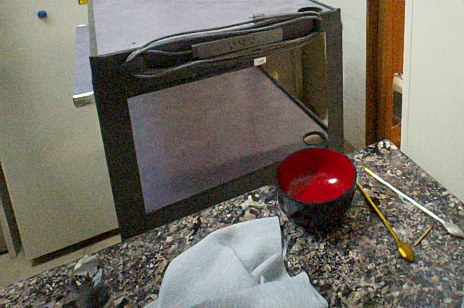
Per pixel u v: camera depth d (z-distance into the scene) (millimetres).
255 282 437
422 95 629
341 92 1062
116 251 503
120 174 789
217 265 457
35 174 1406
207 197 909
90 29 887
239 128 1176
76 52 1006
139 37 842
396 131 2303
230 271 442
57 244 1494
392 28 1815
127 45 796
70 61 1387
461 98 554
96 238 1601
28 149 1379
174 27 905
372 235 521
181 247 507
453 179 592
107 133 760
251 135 1140
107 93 745
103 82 737
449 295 441
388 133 1949
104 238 1600
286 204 515
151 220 847
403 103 679
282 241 512
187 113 1265
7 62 1296
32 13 1302
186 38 788
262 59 972
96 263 405
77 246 1565
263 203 579
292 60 2534
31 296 447
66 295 447
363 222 542
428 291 445
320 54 2377
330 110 1054
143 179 967
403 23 2536
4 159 1349
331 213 509
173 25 920
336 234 523
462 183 576
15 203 1394
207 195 908
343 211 523
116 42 815
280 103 1317
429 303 432
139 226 832
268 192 600
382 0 1806
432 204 572
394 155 682
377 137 2008
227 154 1056
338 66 1037
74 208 1497
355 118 2102
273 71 2082
